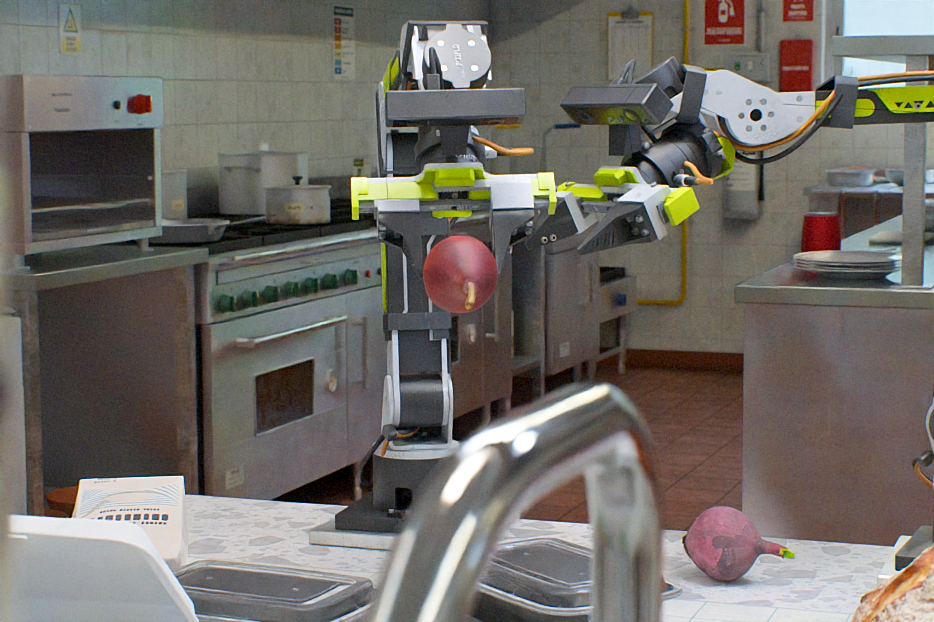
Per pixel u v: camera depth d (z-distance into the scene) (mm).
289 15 7102
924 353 3754
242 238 5324
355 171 7453
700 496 6121
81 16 5766
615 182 1753
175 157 6335
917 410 3771
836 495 3847
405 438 2057
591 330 8183
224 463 5051
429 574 391
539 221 1782
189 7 6388
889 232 5071
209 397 4979
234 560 1948
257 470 5235
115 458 5087
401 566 394
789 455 3872
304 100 7249
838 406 3826
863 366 3799
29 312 4220
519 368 7409
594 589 547
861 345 3796
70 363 5106
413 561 394
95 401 5090
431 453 2020
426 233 2022
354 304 5814
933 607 1422
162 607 1497
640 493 532
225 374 5039
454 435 7258
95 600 1513
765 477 3895
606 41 8960
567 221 1791
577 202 1796
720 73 1773
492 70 9178
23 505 3786
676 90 1784
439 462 2026
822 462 3850
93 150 4872
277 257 5296
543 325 7656
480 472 416
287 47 7096
